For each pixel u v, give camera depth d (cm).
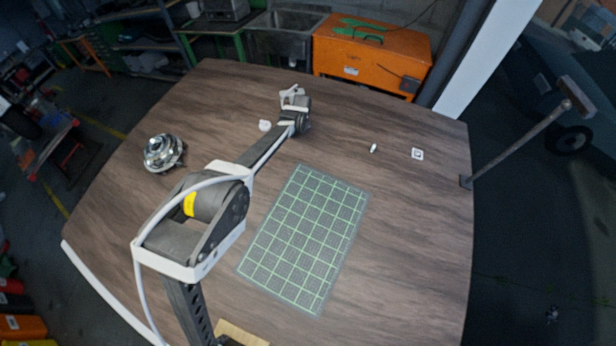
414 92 120.4
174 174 71.3
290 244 59.4
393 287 52.9
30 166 104.8
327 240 60.0
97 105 227.8
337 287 53.4
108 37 195.7
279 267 56.0
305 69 205.4
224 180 22.2
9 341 50.3
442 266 55.1
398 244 59.2
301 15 147.1
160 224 19.3
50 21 241.2
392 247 58.8
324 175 71.0
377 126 83.0
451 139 80.5
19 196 148.8
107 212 62.4
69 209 146.0
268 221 62.8
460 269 54.2
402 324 47.5
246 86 96.3
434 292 51.4
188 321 20.7
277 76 100.0
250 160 32.2
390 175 71.4
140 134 82.0
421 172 72.0
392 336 46.0
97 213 61.9
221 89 95.7
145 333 43.9
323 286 53.4
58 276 112.4
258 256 57.4
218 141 78.9
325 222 62.8
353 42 110.9
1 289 75.9
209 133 81.1
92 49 218.4
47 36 269.4
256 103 89.7
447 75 101.9
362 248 58.9
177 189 22.1
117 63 228.9
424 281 53.2
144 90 235.4
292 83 96.8
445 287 51.8
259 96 92.1
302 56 143.8
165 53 250.6
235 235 24.7
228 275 54.5
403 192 68.0
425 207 65.2
